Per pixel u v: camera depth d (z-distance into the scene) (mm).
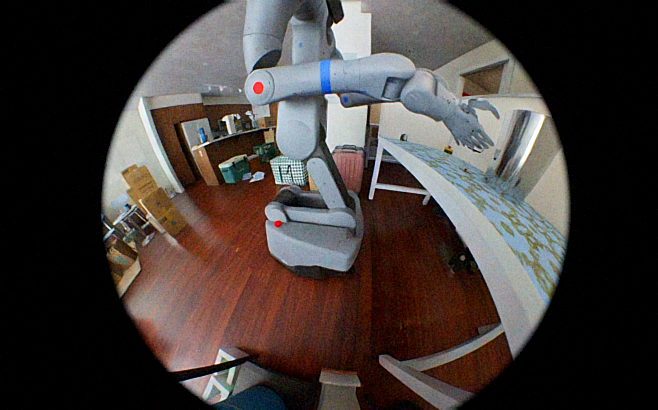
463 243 841
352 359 333
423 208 1312
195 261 634
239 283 608
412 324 442
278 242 587
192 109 1358
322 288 663
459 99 540
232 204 1325
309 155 392
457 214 194
